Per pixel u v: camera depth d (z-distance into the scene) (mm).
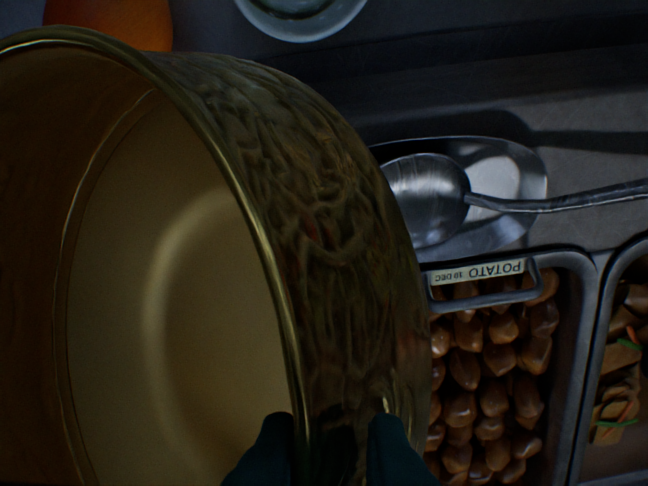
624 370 646
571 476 621
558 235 487
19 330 251
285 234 151
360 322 169
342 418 157
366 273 178
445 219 464
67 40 155
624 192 440
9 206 228
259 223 138
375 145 431
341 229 174
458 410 595
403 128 440
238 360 266
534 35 472
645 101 435
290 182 164
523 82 443
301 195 165
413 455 135
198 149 260
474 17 462
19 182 227
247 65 211
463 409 594
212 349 271
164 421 277
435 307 468
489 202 442
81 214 265
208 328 271
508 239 472
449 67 462
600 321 525
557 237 488
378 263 187
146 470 272
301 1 439
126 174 265
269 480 123
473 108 435
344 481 159
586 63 450
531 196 459
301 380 136
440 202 462
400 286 194
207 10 454
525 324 589
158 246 275
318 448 146
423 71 462
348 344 162
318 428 147
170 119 256
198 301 272
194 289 273
